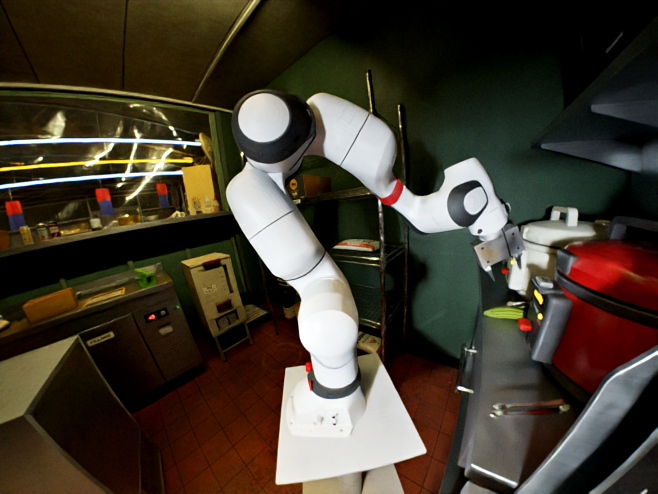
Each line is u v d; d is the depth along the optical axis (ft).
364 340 4.432
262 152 0.771
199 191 7.226
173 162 11.425
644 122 0.699
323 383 1.302
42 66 2.029
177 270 5.853
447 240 3.459
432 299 3.956
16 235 8.327
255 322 6.558
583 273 0.688
